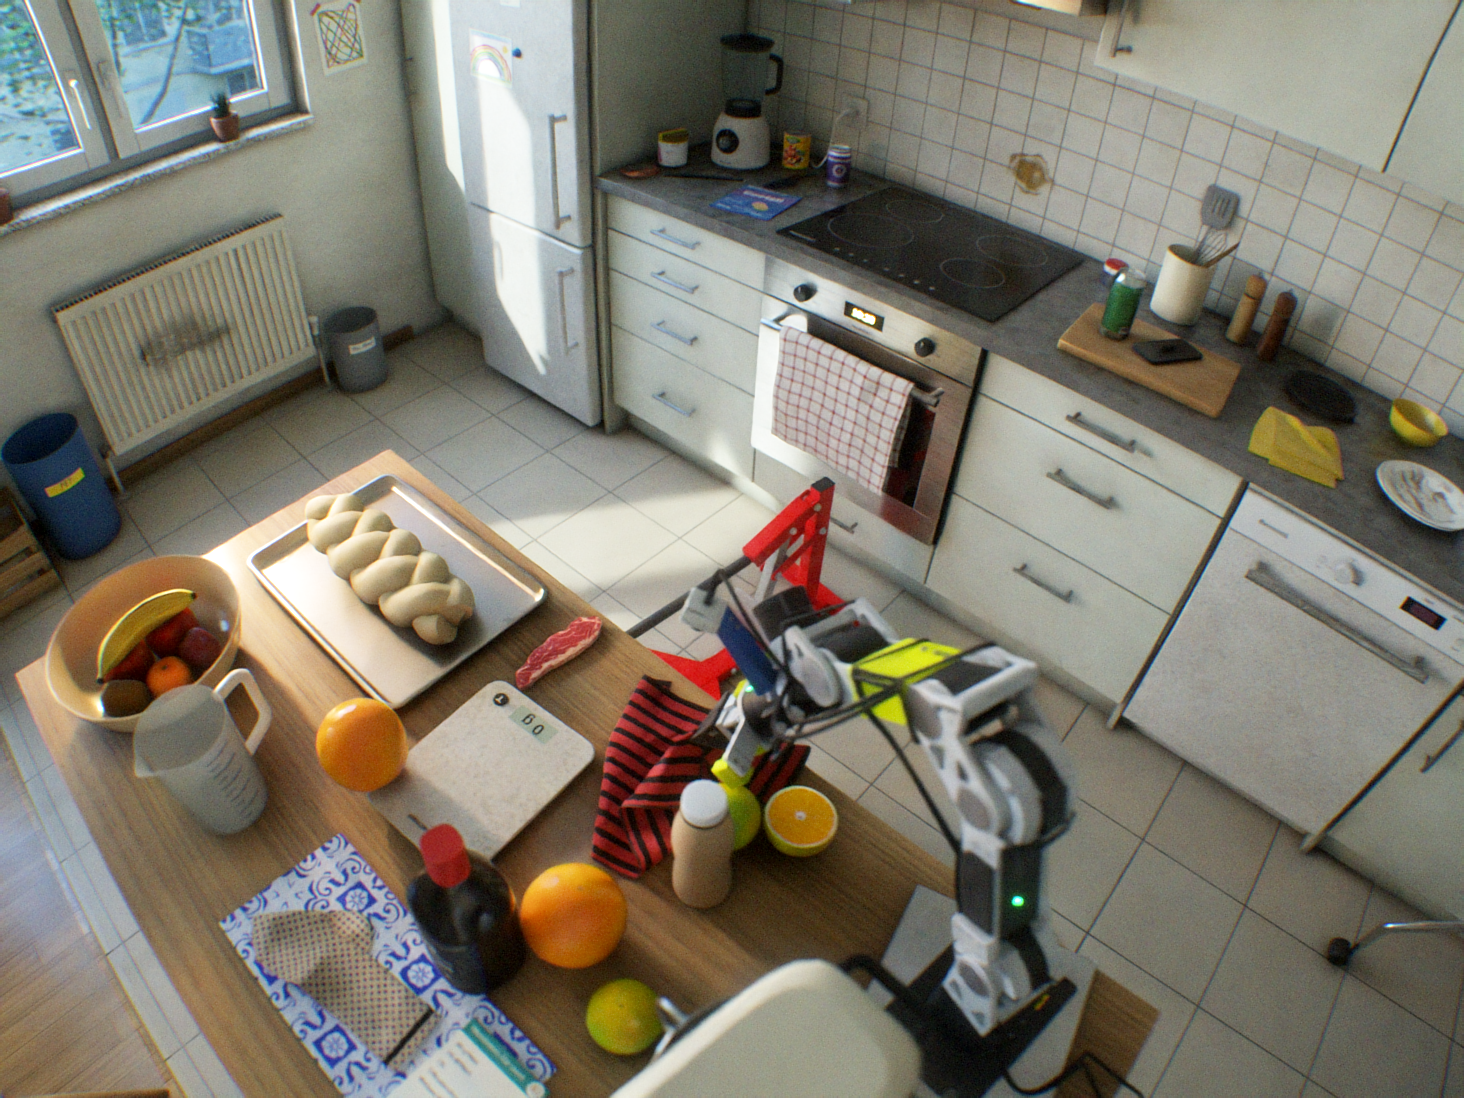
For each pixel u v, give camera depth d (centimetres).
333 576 116.6
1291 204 169.7
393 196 294.3
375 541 109.9
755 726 86.5
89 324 219.5
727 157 233.9
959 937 69.2
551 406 303.9
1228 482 159.7
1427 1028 156.5
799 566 225.3
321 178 267.7
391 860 87.7
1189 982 167.5
